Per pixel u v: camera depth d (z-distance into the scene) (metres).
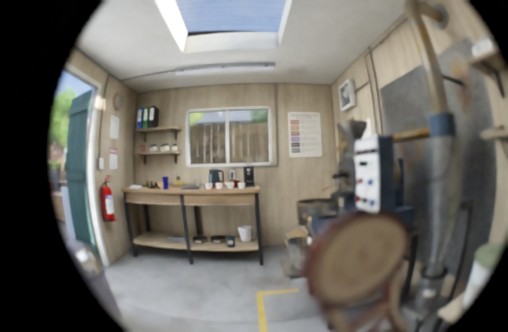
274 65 2.417
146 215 2.627
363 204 1.104
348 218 0.517
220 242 2.463
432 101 0.853
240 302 1.496
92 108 1.622
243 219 2.902
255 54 2.178
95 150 1.691
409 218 1.286
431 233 0.835
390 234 0.572
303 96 3.120
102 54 1.404
